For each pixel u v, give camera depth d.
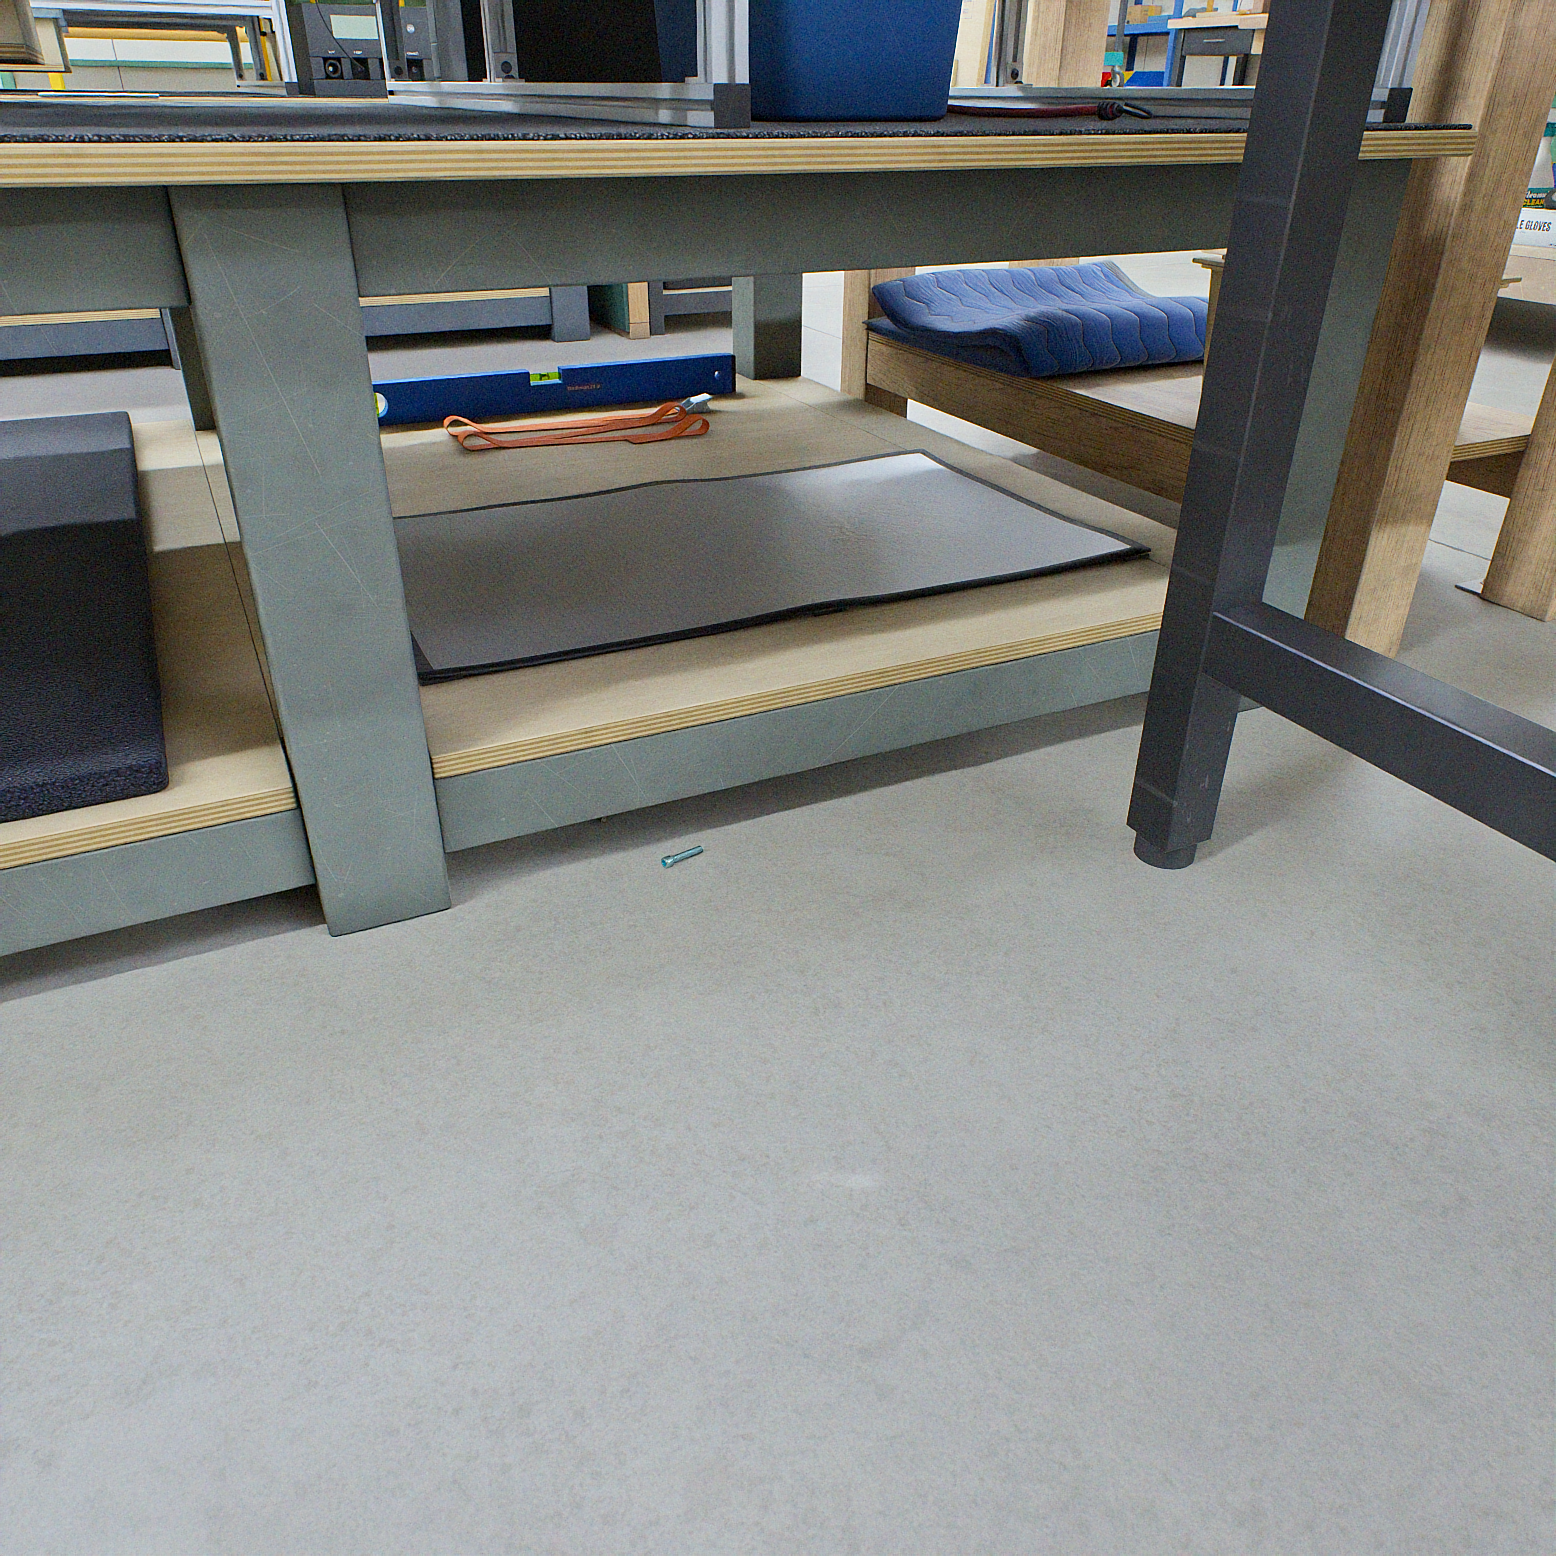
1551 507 1.407
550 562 1.220
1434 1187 0.697
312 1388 0.585
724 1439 0.564
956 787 1.092
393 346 2.920
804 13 0.902
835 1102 0.751
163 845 0.817
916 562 1.227
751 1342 0.607
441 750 0.883
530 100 1.139
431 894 0.910
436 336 3.041
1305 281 0.765
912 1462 0.555
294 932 0.899
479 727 0.915
